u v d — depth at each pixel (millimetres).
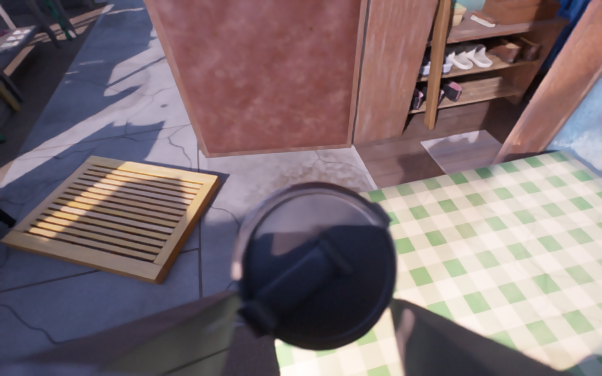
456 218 454
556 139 577
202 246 1325
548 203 465
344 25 1197
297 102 1458
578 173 505
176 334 86
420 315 108
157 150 1776
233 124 1531
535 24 1539
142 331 78
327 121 1548
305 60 1296
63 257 1256
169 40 1210
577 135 539
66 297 1190
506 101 1976
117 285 1216
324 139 1635
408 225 449
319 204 134
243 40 1217
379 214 134
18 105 2124
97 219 1447
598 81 491
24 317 1144
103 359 59
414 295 378
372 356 334
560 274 389
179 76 1331
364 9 1173
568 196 473
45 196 1562
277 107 1463
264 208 129
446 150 1673
